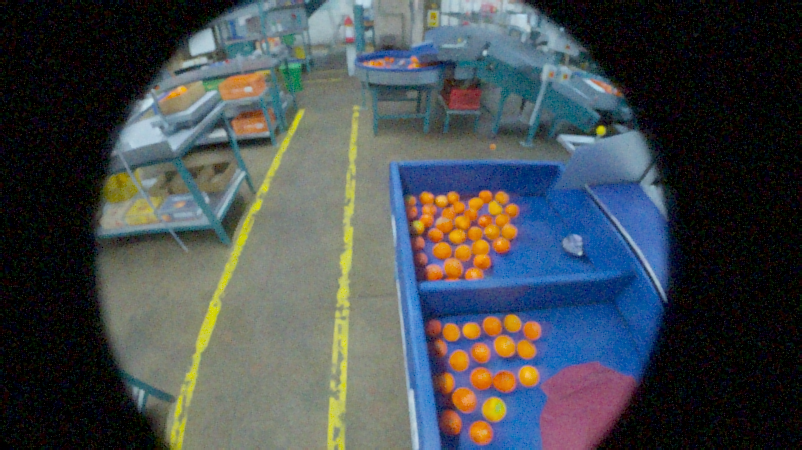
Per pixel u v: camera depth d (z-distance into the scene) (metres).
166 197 1.709
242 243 1.843
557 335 0.713
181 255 1.776
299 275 1.648
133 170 1.376
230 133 1.805
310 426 1.091
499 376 0.609
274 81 2.681
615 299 0.771
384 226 1.938
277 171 2.482
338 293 1.554
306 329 1.405
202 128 1.439
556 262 0.894
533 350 0.642
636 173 0.819
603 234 0.820
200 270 1.683
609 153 0.763
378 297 1.537
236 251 1.793
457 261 0.833
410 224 0.967
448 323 0.751
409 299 0.615
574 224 0.969
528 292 0.691
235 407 1.133
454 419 0.546
